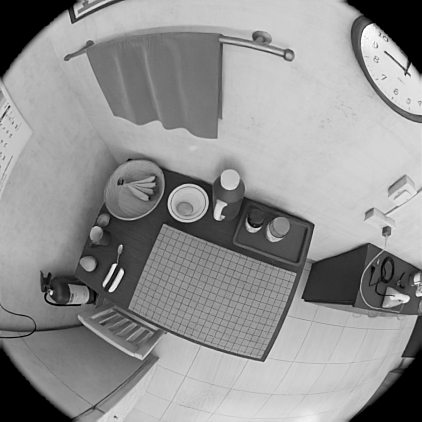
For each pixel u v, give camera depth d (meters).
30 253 0.651
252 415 1.089
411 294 0.694
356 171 0.506
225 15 0.244
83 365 0.655
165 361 1.345
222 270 0.867
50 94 0.482
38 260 0.716
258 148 0.638
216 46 0.281
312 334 1.387
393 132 0.299
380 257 0.808
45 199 0.705
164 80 0.399
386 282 0.752
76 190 0.920
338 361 1.242
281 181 0.753
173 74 0.386
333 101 0.349
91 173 0.999
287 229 0.793
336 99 0.339
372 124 0.331
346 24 0.135
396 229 0.614
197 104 0.446
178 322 0.795
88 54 0.324
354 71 0.240
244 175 0.824
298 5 0.154
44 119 0.524
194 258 0.885
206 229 0.933
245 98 0.467
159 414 1.092
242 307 0.814
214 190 0.753
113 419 0.417
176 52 0.316
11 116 0.320
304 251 0.867
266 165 0.703
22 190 0.538
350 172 0.526
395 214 0.545
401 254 0.755
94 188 1.072
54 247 0.840
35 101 0.419
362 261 0.854
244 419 1.069
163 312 0.810
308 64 0.294
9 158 0.403
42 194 0.676
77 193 0.936
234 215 0.903
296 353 1.336
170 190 0.995
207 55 0.309
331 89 0.322
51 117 0.560
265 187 0.842
